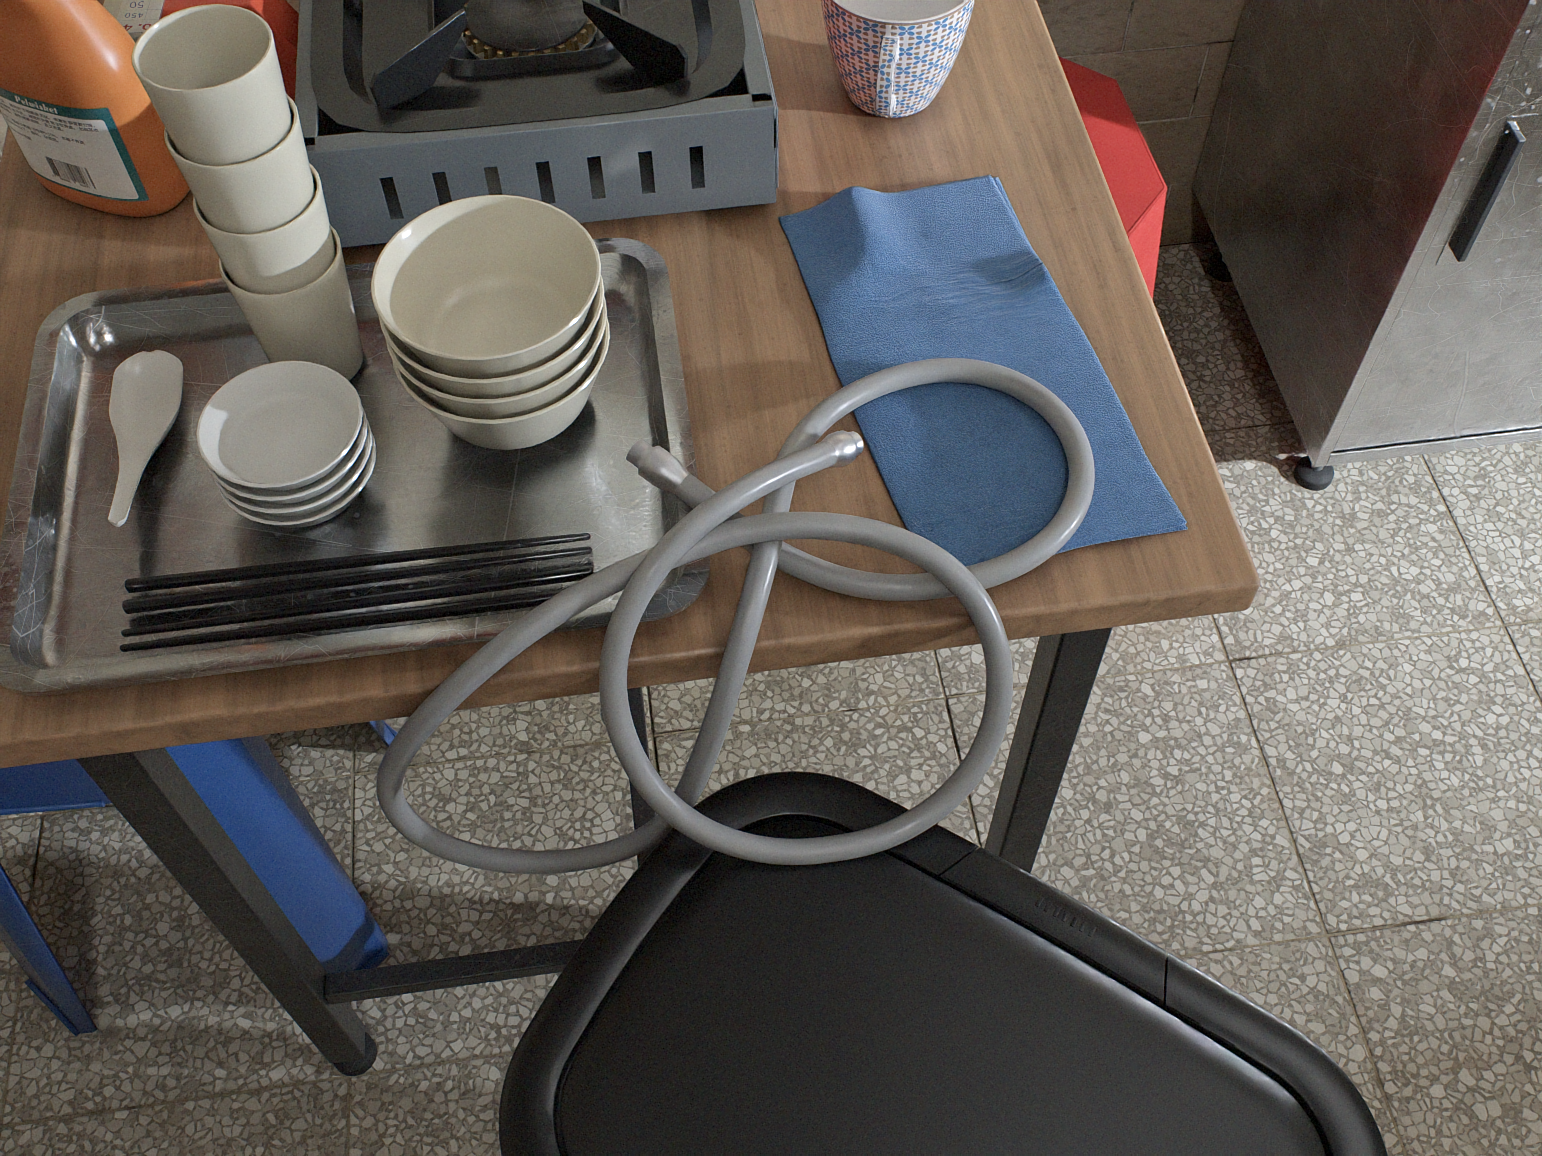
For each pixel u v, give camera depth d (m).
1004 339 0.888
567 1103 0.746
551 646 0.777
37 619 0.777
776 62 1.034
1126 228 1.342
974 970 0.776
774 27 1.055
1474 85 1.256
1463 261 1.392
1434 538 1.718
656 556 0.743
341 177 0.877
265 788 1.205
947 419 0.854
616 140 0.883
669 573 0.796
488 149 0.875
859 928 0.789
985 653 0.783
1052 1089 0.742
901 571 0.801
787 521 0.760
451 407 0.788
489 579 0.788
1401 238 1.403
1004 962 0.779
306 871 1.296
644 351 0.881
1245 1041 0.762
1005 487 0.827
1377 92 1.414
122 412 0.852
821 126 0.998
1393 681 1.615
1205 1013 0.770
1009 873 0.812
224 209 0.746
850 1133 0.730
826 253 0.927
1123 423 0.851
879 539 0.761
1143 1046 0.755
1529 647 1.638
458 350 0.808
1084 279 0.919
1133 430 0.848
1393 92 1.386
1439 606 1.668
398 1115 1.369
